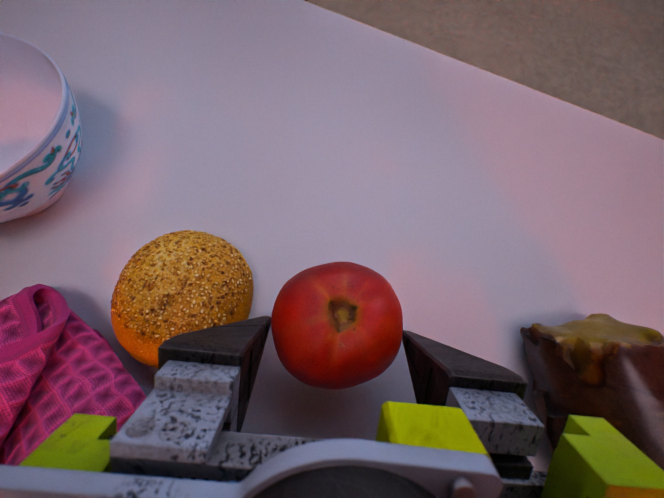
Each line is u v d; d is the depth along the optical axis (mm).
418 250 215
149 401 85
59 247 188
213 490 68
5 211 154
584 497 78
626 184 263
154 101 244
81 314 174
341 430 165
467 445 72
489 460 69
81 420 89
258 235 206
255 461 76
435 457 67
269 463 68
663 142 291
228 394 91
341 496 57
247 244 203
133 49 265
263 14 304
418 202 232
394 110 269
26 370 125
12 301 141
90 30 268
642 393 136
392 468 64
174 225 203
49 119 200
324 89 270
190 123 239
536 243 228
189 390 91
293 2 317
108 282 183
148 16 284
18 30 259
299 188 225
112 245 193
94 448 82
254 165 229
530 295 210
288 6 314
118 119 233
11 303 141
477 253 219
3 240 186
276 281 195
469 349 190
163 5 293
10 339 139
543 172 258
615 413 140
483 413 91
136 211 204
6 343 138
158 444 73
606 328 164
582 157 271
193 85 255
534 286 213
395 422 76
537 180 254
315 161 237
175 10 292
